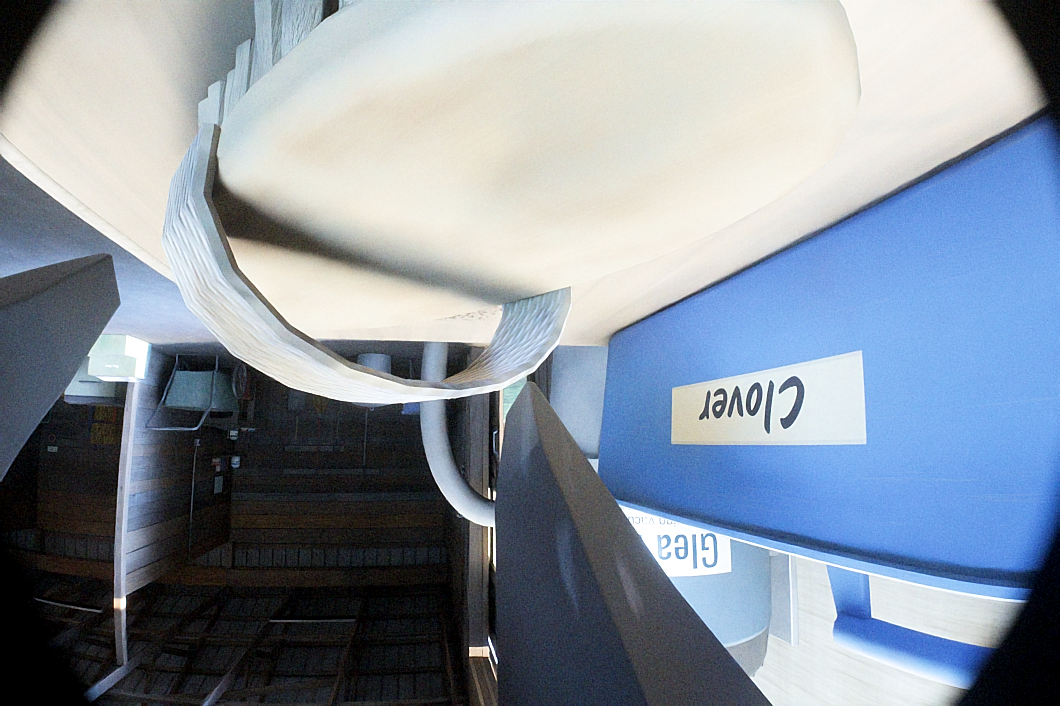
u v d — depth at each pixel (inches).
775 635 23.84
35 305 2.07
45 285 2.13
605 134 2.60
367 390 3.85
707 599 19.52
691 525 9.42
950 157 5.38
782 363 7.99
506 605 2.64
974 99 4.29
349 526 335.26
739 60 2.04
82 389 203.62
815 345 7.33
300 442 340.37
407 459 352.51
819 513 6.74
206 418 279.32
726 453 9.08
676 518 9.97
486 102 2.34
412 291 5.40
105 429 282.25
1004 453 4.39
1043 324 4.15
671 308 11.98
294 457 337.42
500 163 2.88
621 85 2.22
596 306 12.28
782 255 8.37
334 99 2.34
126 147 5.10
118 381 209.60
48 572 290.53
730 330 9.50
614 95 2.29
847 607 11.72
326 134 2.55
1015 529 4.09
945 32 3.51
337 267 4.61
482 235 3.91
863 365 6.41
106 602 285.59
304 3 2.90
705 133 2.58
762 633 20.61
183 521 251.09
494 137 2.62
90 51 3.62
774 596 24.27
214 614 286.59
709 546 19.96
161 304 143.57
